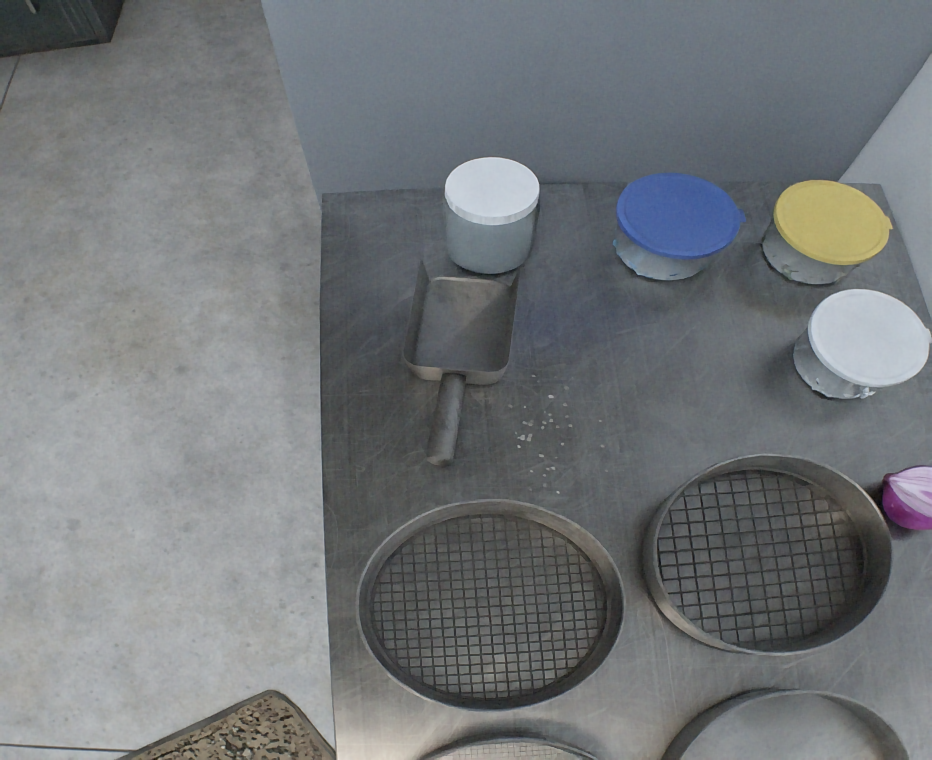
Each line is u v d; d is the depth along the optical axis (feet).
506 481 2.481
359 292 2.728
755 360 2.645
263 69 6.726
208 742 4.623
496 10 2.265
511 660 2.272
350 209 2.859
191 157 6.334
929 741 2.156
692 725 2.135
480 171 2.450
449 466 2.498
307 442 5.407
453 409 2.405
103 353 5.647
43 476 5.286
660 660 2.271
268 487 5.284
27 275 5.902
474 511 2.404
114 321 5.747
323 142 2.893
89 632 4.883
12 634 4.857
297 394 5.538
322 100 2.650
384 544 2.231
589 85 2.644
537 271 2.765
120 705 4.704
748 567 2.379
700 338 2.674
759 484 2.481
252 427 5.443
